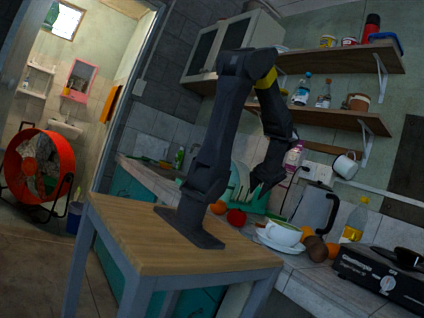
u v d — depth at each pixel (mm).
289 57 1236
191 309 799
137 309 329
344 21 1203
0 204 1856
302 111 1088
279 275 575
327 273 593
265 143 1464
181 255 400
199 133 2042
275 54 546
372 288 497
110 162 1842
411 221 777
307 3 2100
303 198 972
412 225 767
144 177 1320
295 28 1493
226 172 552
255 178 821
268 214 1087
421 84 840
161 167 1848
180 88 2019
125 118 1831
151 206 634
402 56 921
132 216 503
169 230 502
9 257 1284
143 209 582
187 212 523
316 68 1233
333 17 1268
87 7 2624
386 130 866
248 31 1426
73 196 2889
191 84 1893
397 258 602
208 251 459
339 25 1226
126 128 1843
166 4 1780
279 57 1279
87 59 2797
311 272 567
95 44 2801
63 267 1463
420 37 859
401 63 854
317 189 941
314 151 1206
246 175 1264
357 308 413
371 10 1075
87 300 1258
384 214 867
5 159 1907
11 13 1230
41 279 1247
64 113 2800
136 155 1877
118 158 1764
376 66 960
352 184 1003
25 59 1278
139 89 1792
